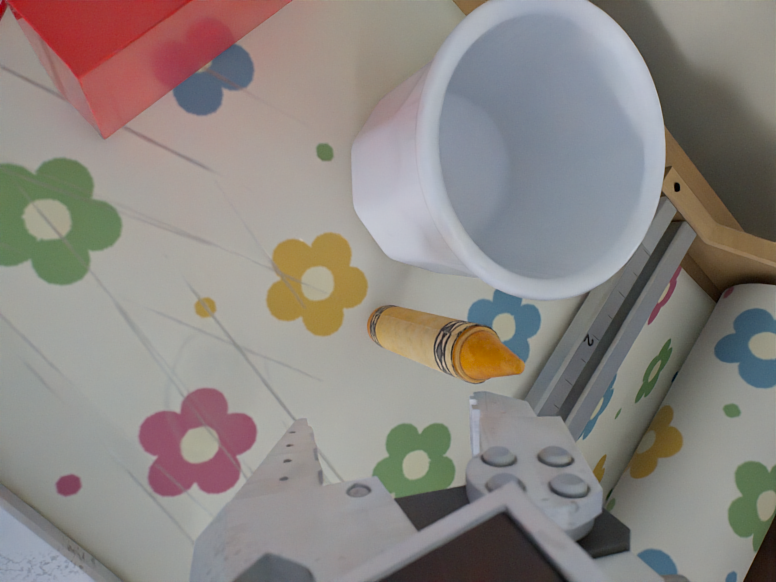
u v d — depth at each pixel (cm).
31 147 16.8
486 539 5.3
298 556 7.7
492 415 14.5
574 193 19.5
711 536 22.5
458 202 22.3
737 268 27.6
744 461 23.2
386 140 17.0
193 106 18.6
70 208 17.3
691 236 26.9
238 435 20.1
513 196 22.5
